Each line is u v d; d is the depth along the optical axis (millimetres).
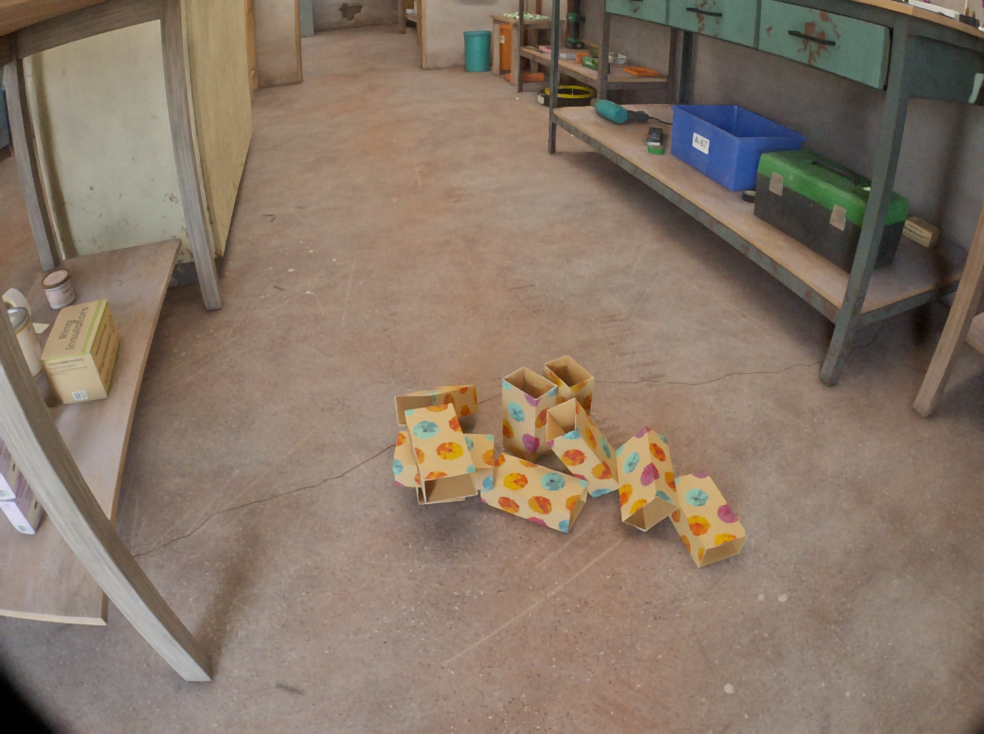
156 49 1292
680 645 736
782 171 1475
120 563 492
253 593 784
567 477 989
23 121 1088
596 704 655
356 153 2694
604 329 1485
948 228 1539
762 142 1726
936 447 1049
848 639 693
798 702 612
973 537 811
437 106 3479
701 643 735
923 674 589
